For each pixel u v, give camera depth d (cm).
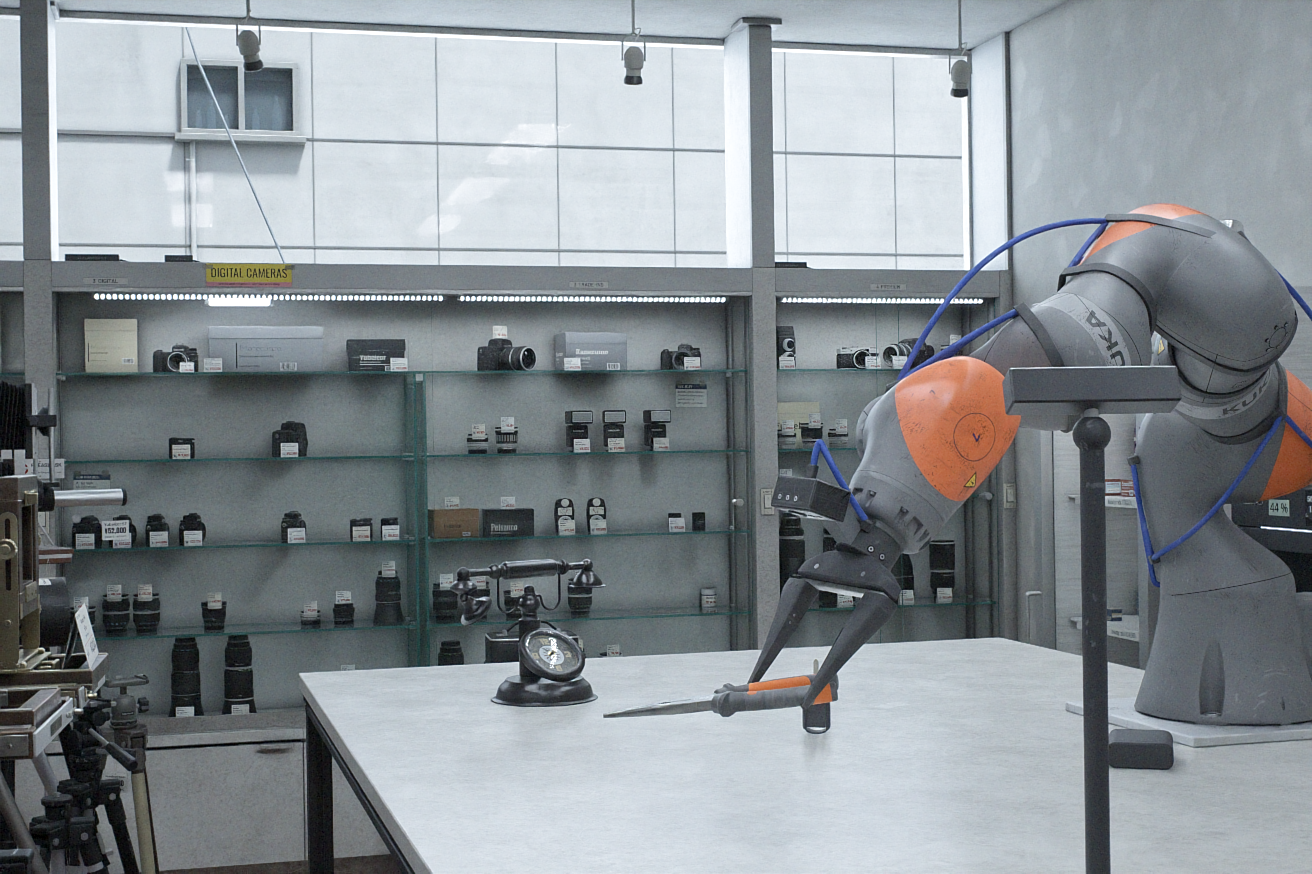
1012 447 568.8
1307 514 340.5
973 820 175.9
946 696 258.8
